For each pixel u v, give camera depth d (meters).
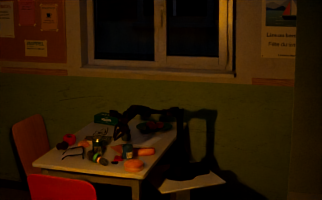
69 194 2.702
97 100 4.182
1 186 4.619
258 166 3.872
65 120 4.302
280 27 3.649
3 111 4.476
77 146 3.449
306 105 2.154
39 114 3.952
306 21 2.096
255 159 3.871
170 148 4.063
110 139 3.512
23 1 4.220
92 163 3.133
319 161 2.175
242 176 3.924
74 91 4.231
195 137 3.985
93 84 4.168
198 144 3.988
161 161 4.105
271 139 3.808
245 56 3.764
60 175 3.159
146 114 3.091
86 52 4.261
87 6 4.140
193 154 4.014
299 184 2.219
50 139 4.379
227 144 3.917
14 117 4.452
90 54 4.203
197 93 3.921
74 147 3.307
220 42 3.845
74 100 4.245
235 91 3.830
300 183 2.217
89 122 4.238
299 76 2.143
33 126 3.848
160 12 3.893
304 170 2.202
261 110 3.794
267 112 3.783
